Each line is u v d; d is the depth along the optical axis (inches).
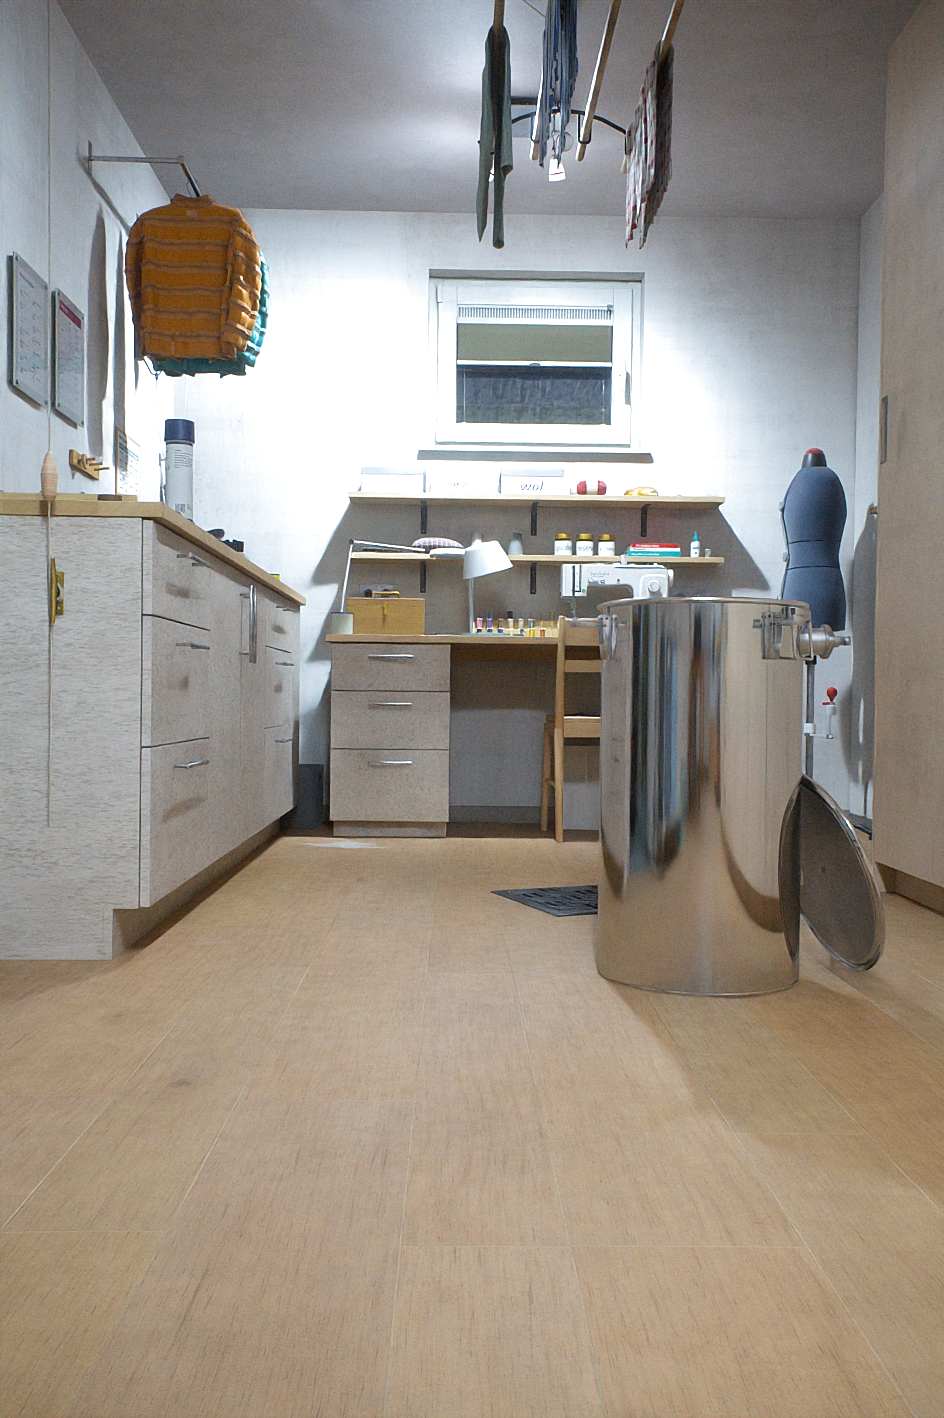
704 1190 53.65
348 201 203.76
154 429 194.66
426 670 184.07
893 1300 44.22
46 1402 37.39
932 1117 63.55
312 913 120.14
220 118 175.50
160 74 163.56
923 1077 70.24
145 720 98.39
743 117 173.43
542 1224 49.98
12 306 132.72
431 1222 50.05
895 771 131.86
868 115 172.77
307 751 208.42
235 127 178.15
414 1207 51.48
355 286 207.73
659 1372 39.27
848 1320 42.74
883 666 135.87
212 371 174.44
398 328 207.94
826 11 147.19
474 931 111.79
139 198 184.88
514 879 144.01
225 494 207.69
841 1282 45.48
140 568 98.20
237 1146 58.20
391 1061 71.83
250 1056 72.58
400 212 207.74
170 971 94.55
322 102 170.33
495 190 145.13
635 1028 79.62
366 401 207.97
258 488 207.79
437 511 208.40
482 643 183.94
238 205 206.13
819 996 88.96
